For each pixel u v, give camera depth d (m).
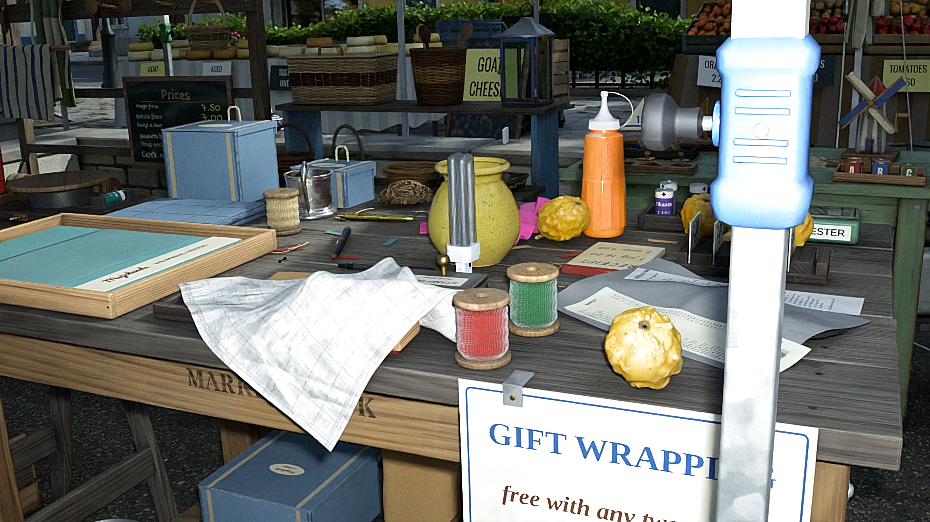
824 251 1.068
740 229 0.432
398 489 1.472
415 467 1.452
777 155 0.410
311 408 0.874
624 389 0.768
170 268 1.112
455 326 0.869
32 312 1.017
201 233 1.290
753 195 0.416
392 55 3.477
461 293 0.833
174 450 2.435
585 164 1.253
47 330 1.005
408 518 1.481
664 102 0.436
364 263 1.179
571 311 0.963
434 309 0.877
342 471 1.547
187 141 1.554
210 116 3.647
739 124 0.414
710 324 0.893
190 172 1.569
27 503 2.116
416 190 1.514
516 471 0.802
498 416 0.795
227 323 0.918
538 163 3.133
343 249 1.251
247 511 1.483
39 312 1.016
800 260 1.035
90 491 1.733
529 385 0.782
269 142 1.620
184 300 0.991
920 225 2.284
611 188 1.242
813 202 2.399
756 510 0.465
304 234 1.343
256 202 1.483
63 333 0.995
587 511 0.784
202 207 1.458
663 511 0.754
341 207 1.508
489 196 1.113
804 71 0.397
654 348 0.723
